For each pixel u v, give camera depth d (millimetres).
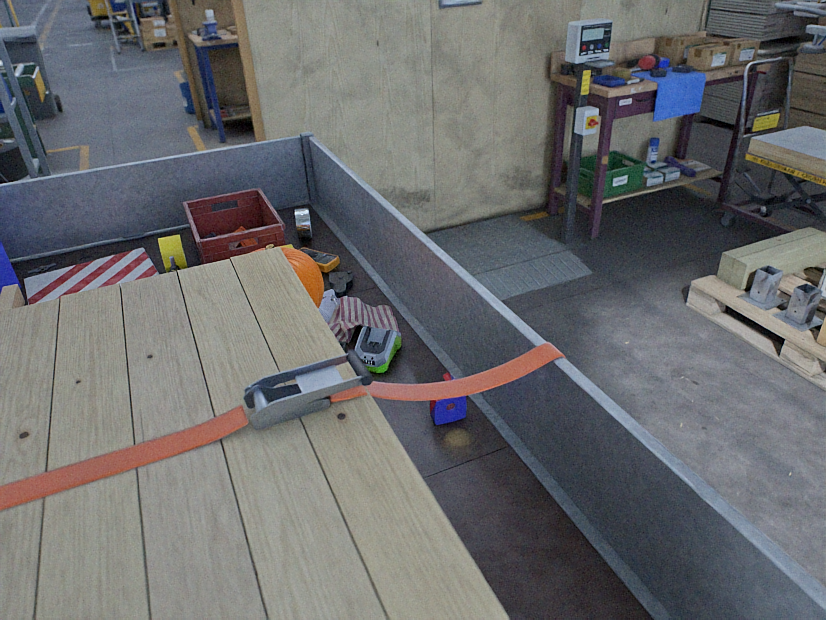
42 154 4105
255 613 729
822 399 2486
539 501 1293
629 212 4107
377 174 3618
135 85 8235
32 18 15817
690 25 4042
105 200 2390
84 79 8728
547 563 1169
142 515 859
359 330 1866
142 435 996
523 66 3679
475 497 1309
